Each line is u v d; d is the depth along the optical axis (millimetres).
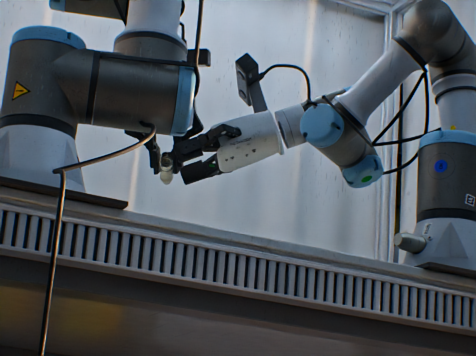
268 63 2421
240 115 2351
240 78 1841
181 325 1630
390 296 1341
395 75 1667
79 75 1311
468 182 1519
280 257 1337
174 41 1357
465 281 1439
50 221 1190
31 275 1205
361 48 2530
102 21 2269
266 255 1330
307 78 1834
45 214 1185
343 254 1374
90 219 1251
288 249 1344
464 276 1442
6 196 1217
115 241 1211
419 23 1650
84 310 1579
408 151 2430
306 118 1677
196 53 1340
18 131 1281
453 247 1485
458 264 1463
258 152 1810
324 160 2415
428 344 1391
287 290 1285
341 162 1736
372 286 1334
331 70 2480
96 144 2204
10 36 2187
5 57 2172
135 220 1272
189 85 1330
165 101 1324
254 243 1327
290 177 2355
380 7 2513
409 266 1410
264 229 2320
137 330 1701
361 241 2406
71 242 1193
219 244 1309
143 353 1916
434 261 1471
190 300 1274
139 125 1341
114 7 1628
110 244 1209
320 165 2409
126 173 2206
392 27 2514
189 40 2358
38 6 2216
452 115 1690
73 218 1242
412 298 1350
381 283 1341
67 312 1604
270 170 2358
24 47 1319
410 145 2408
